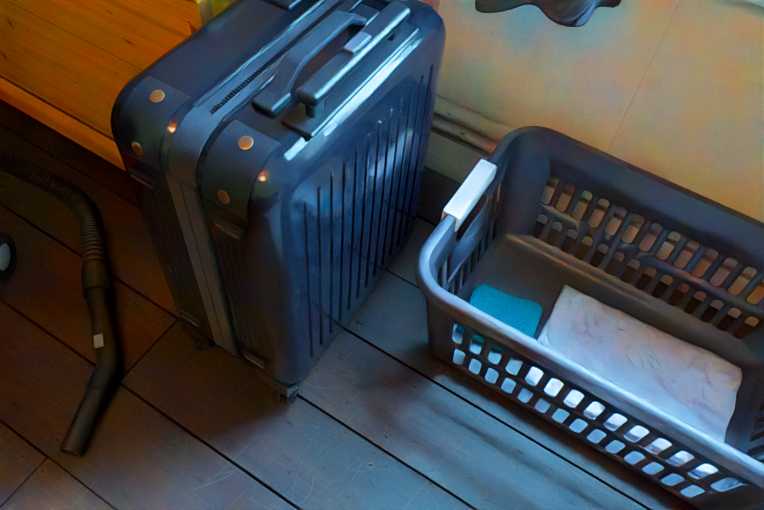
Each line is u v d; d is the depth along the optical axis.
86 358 1.059
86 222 1.166
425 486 0.967
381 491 0.960
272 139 0.632
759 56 0.862
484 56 1.101
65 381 1.035
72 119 1.183
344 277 0.902
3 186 1.258
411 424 1.022
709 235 1.021
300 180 0.639
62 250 1.178
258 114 0.654
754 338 1.087
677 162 1.037
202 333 0.982
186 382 1.043
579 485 0.979
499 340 0.859
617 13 0.927
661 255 1.156
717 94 0.927
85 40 0.977
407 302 1.151
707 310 1.172
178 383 1.042
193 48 0.708
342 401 1.038
